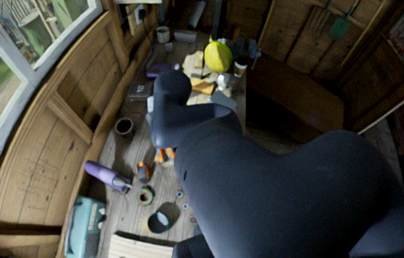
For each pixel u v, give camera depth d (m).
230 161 0.114
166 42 1.033
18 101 0.307
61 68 0.405
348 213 0.064
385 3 0.922
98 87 0.683
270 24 1.695
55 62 0.403
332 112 1.410
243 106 0.833
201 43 1.006
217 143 0.141
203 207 0.108
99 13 0.521
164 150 0.718
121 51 0.728
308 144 0.112
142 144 0.725
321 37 1.620
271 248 0.063
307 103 1.430
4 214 0.283
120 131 0.739
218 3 0.898
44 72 0.372
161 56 0.969
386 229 0.073
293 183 0.079
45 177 0.450
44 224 0.439
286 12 1.508
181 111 0.302
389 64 1.119
